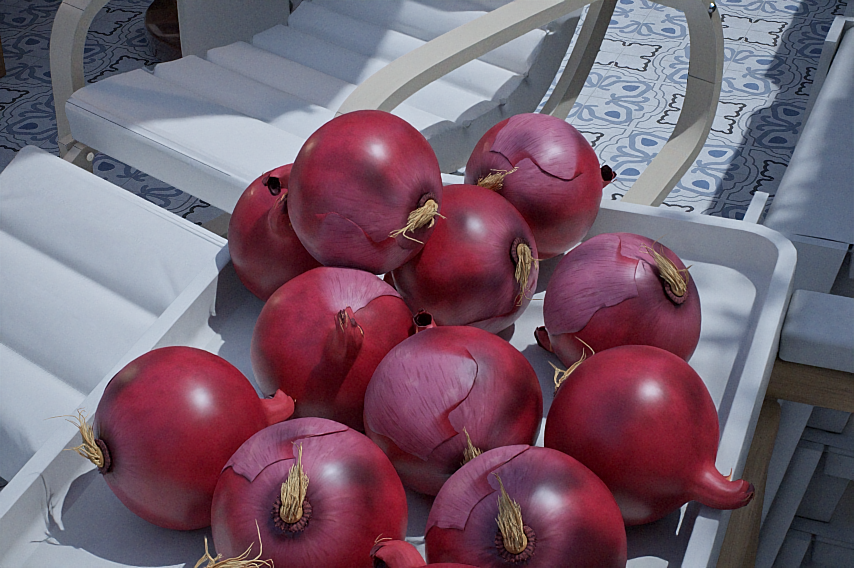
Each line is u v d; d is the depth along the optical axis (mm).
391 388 633
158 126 1938
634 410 610
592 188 789
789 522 1125
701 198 2493
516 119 799
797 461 1105
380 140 689
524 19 1891
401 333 683
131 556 639
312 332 668
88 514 661
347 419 679
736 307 797
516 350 651
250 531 575
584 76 2115
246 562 539
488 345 638
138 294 1788
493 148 790
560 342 707
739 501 617
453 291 732
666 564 634
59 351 1781
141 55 2976
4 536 630
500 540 556
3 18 3132
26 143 2663
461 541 564
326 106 2037
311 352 667
